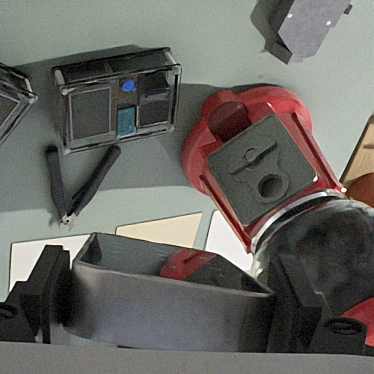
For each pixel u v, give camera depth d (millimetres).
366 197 884
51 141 592
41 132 579
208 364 111
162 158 667
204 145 639
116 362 110
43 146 592
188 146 650
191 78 600
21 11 478
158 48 559
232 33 578
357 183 893
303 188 565
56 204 643
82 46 527
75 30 512
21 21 485
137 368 107
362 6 610
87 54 535
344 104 714
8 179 605
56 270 168
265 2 564
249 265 892
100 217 699
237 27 575
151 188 696
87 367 106
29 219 658
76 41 521
